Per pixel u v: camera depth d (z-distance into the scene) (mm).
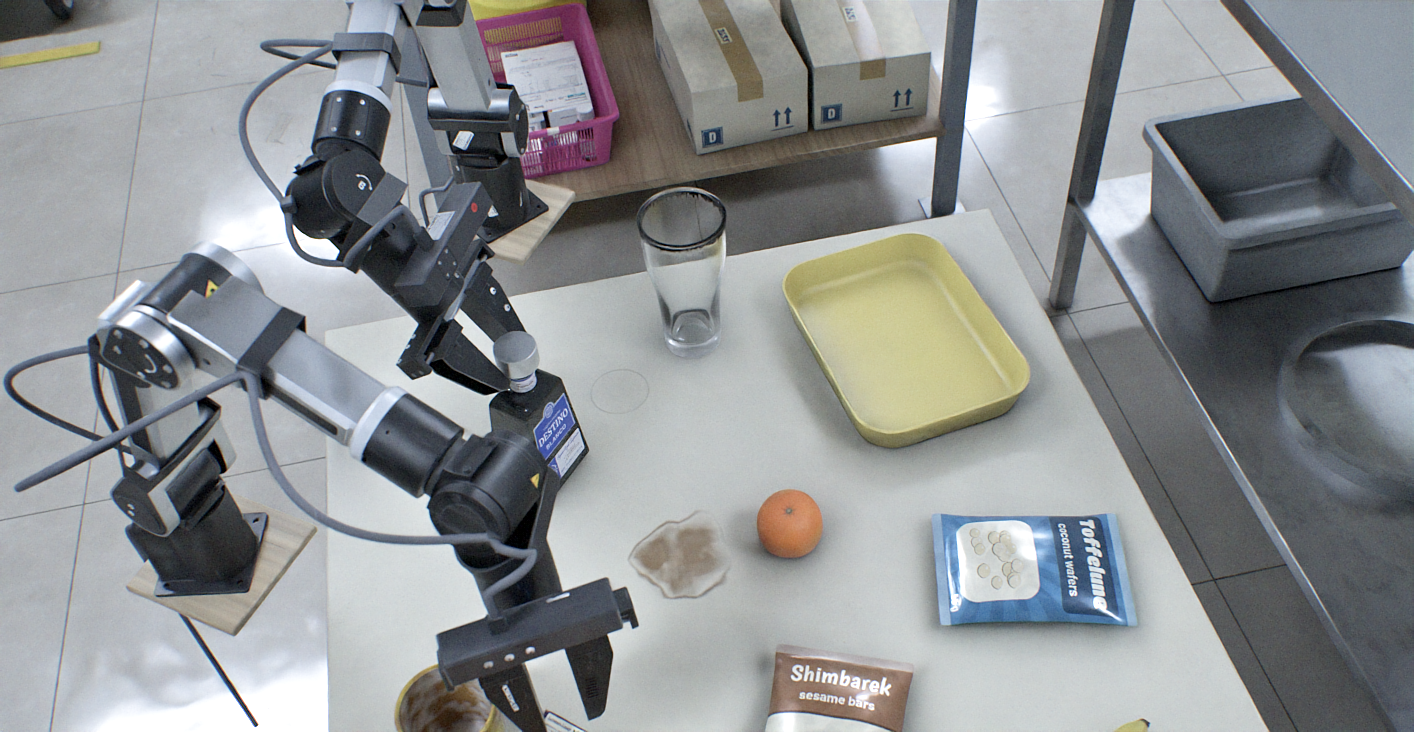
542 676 1158
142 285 970
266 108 3016
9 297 2639
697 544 1241
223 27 3254
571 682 1152
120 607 2126
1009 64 2958
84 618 2116
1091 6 3090
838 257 1442
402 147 2889
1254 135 2153
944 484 1271
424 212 1615
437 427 891
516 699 990
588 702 1011
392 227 1084
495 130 1429
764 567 1220
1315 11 1442
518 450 907
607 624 900
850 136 2471
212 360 897
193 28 3259
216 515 1178
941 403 1335
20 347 2541
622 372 1394
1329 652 1945
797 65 2393
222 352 883
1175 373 1992
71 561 2194
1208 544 2083
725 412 1348
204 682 2025
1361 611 1688
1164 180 2109
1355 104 1402
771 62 2404
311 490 2264
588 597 900
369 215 1060
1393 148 1353
